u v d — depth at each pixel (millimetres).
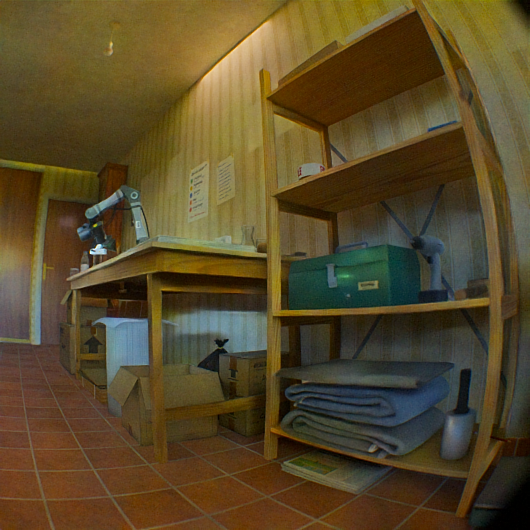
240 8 1998
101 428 1392
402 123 1231
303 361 1591
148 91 3040
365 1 1350
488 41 827
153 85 2947
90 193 4921
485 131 851
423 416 846
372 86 1181
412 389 810
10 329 4077
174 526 658
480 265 929
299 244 1706
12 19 1804
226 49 2464
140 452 1162
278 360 1192
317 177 1084
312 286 1130
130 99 3157
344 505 715
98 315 2857
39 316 4286
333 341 1366
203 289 1329
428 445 748
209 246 1243
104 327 2784
